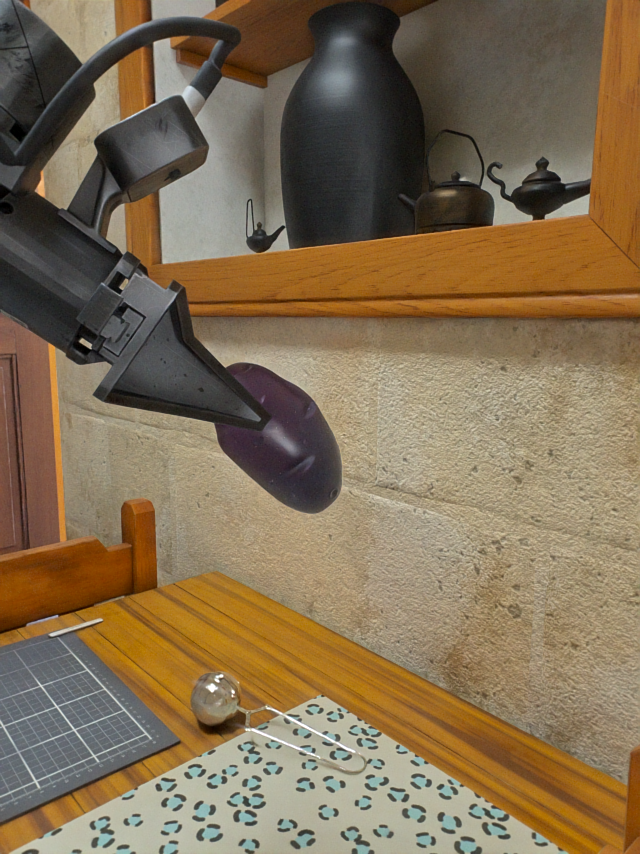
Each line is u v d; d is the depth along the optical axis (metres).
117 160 0.302
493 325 0.653
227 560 1.067
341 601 0.868
